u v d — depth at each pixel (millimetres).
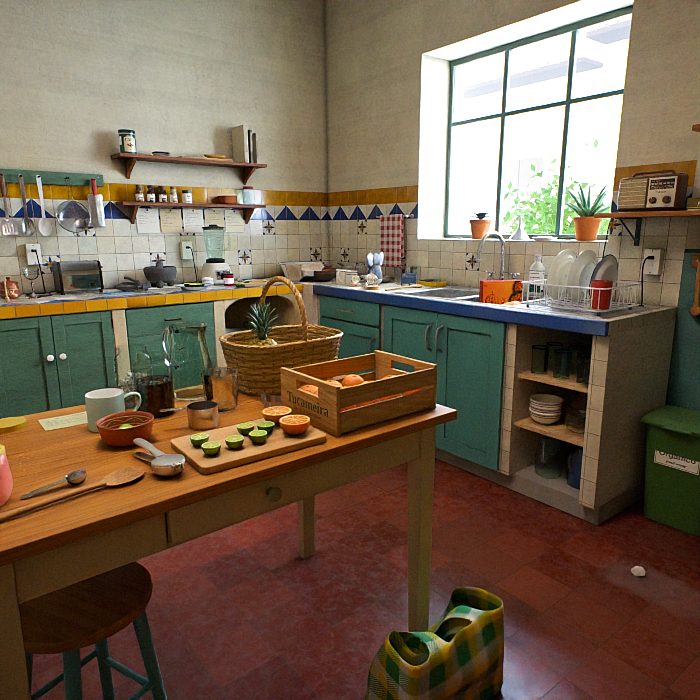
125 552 1122
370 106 3969
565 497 2579
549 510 2607
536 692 1607
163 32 3530
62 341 2971
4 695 1022
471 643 1483
